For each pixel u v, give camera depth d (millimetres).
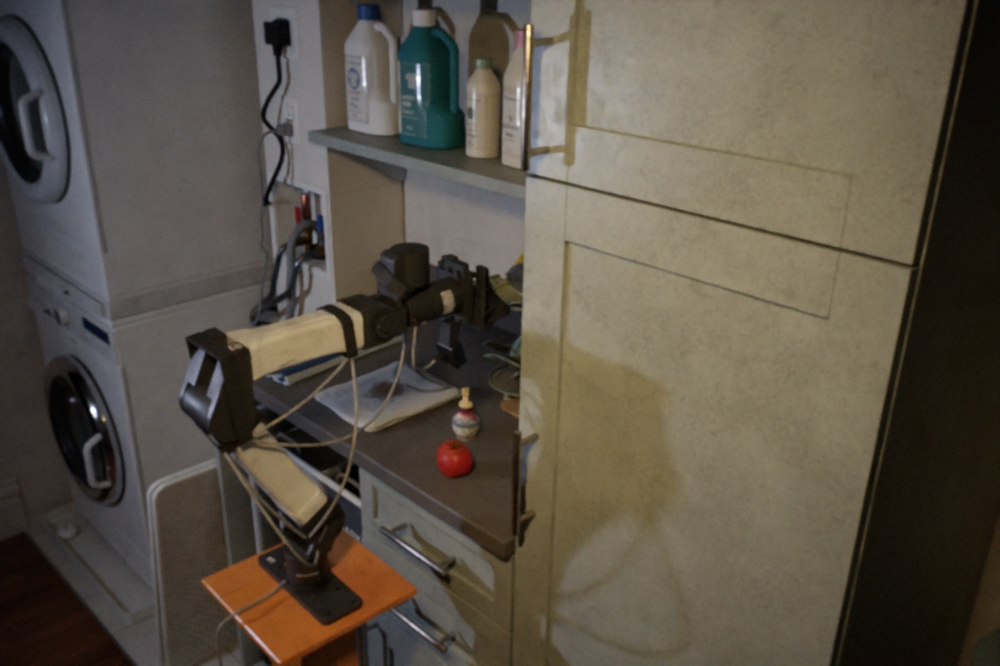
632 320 1095
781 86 880
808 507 976
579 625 1324
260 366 1164
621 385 1137
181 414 2447
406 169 2252
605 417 1172
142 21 2075
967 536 1304
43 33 2047
